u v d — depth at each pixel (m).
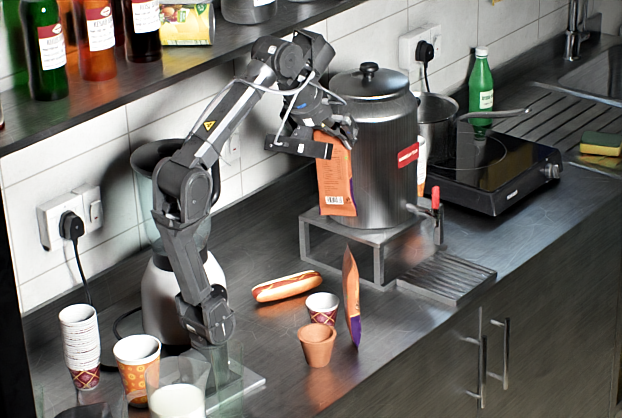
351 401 2.376
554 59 3.769
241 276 2.738
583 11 3.766
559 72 3.680
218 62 2.423
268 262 2.786
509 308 2.782
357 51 3.062
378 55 3.129
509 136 3.152
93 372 2.372
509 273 2.710
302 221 2.742
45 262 2.492
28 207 2.423
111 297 2.641
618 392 3.451
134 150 2.593
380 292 2.661
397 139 2.595
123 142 2.564
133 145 2.587
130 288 2.676
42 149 2.411
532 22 3.639
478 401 2.792
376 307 2.611
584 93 3.540
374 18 3.077
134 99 2.285
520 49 3.649
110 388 2.396
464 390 2.728
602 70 3.831
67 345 2.342
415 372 2.553
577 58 3.754
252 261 2.792
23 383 1.582
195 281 2.249
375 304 2.621
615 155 3.192
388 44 3.148
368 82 2.595
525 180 2.984
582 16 3.871
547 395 3.046
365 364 2.435
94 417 2.088
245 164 2.863
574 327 3.058
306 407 2.323
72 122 2.190
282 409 2.320
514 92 3.575
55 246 2.451
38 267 2.482
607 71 3.856
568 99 3.523
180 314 2.329
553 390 3.064
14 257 2.430
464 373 2.708
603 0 3.944
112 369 2.446
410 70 3.183
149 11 2.349
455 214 2.948
